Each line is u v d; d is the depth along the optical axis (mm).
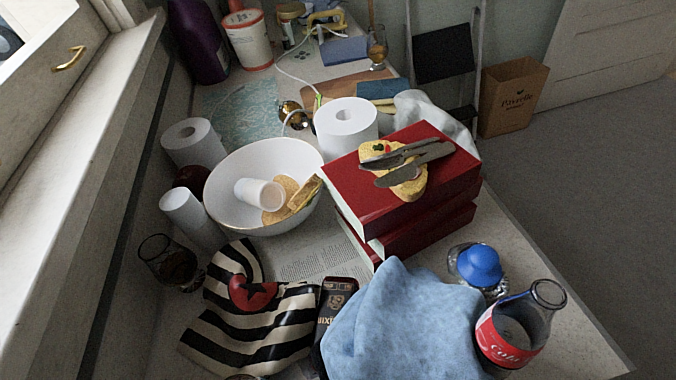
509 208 1608
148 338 458
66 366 325
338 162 473
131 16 704
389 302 386
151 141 641
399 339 352
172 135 643
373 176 444
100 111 468
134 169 549
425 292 415
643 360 1113
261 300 446
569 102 2058
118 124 467
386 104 735
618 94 2077
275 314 452
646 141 1777
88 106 484
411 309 391
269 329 440
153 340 464
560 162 1762
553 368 378
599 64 1895
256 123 808
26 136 421
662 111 1917
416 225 437
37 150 421
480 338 322
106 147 424
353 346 349
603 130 1880
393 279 411
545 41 1810
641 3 1643
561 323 409
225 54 1009
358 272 496
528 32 1739
